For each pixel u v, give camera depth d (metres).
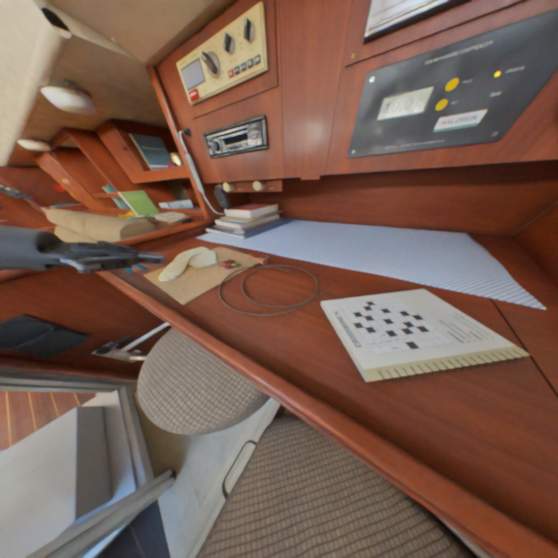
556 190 0.380
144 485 0.395
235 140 0.429
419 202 0.520
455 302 0.253
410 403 0.147
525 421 0.132
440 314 0.221
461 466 0.114
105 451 0.445
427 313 0.224
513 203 0.426
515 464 0.114
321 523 0.248
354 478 0.284
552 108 0.207
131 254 0.250
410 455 0.110
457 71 0.218
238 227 0.634
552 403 0.141
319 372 0.175
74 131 0.748
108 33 0.323
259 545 0.236
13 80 0.450
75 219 0.890
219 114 0.407
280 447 0.322
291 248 0.483
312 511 0.257
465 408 0.142
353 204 0.622
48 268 0.201
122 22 0.302
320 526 0.246
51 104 0.538
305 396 0.140
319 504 0.263
